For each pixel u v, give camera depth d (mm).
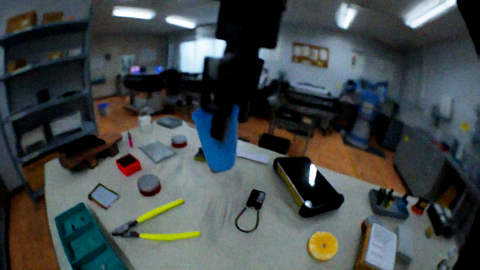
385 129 2398
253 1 111
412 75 1546
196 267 196
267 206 337
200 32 5082
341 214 288
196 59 5701
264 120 3528
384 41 2021
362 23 1881
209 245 240
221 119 176
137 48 5702
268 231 272
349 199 331
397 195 289
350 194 349
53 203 216
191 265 199
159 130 697
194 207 325
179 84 3115
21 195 621
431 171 608
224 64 122
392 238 139
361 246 183
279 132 2915
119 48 4995
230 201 350
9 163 527
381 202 268
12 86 482
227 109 168
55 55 755
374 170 1701
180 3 2847
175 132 689
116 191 328
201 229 273
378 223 201
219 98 142
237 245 243
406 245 109
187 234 248
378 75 2563
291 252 221
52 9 573
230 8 123
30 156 655
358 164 1890
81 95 1064
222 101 143
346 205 312
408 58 1600
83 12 938
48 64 693
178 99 4021
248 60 163
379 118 2865
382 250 139
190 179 413
